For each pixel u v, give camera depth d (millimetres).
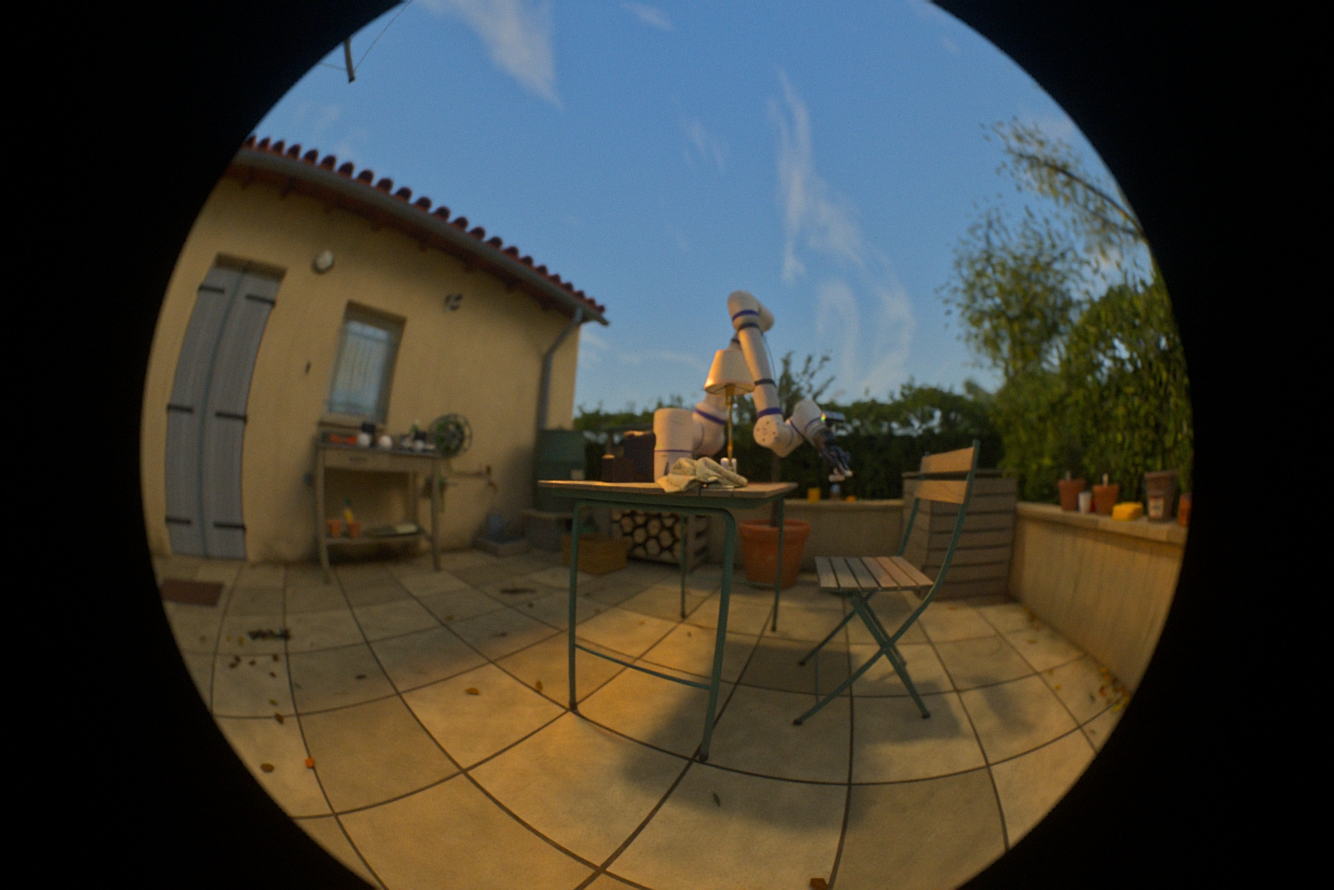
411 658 784
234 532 618
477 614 1311
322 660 500
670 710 788
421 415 2184
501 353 2928
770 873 177
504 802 334
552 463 2899
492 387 2856
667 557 2450
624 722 719
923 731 460
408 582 1479
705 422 1386
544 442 2952
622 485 754
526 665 962
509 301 2951
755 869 196
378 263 1593
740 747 602
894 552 2017
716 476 694
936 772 289
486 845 190
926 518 1462
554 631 1282
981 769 202
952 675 653
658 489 672
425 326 2135
